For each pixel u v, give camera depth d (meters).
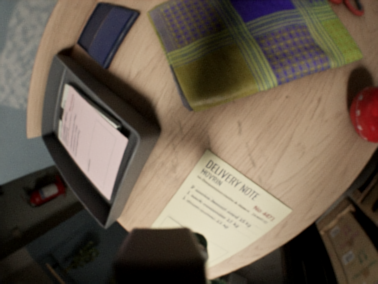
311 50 0.109
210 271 0.239
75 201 1.221
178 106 0.189
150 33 0.179
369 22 0.064
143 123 0.180
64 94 0.254
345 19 0.085
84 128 0.239
